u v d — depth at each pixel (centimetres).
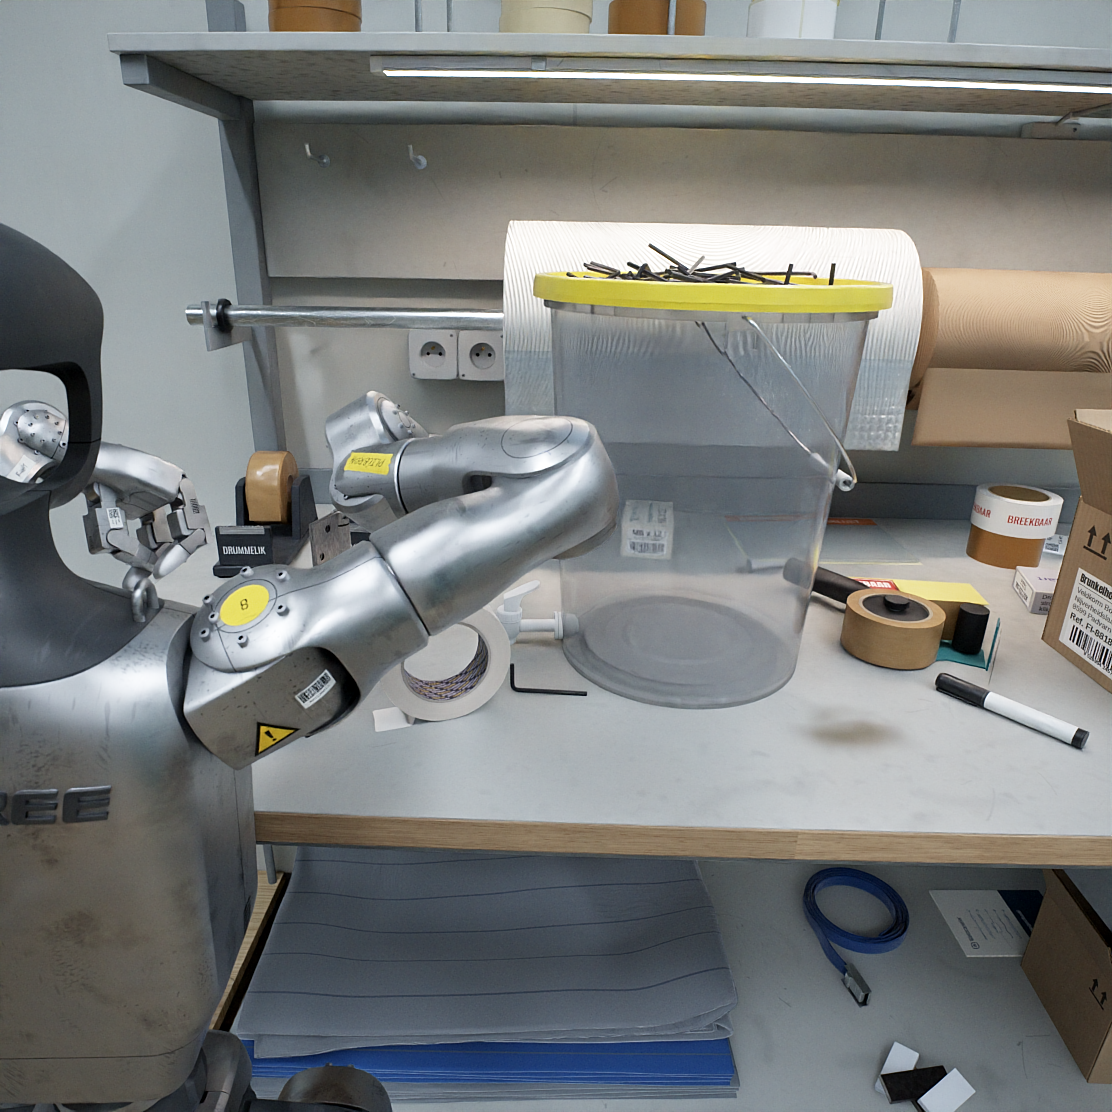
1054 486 130.8
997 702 74.1
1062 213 112.2
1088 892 95.5
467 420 129.6
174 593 97.3
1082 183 110.7
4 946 39.1
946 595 100.5
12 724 34.8
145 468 68.6
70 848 36.8
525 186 113.2
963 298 97.5
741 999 124.4
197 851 39.9
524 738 70.0
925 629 80.3
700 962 112.8
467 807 61.2
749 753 68.4
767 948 133.8
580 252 94.8
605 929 122.4
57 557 39.3
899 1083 108.9
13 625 35.5
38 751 35.1
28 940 39.0
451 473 47.5
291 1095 59.3
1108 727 72.8
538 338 95.1
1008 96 96.8
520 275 94.0
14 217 120.0
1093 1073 110.6
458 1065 106.9
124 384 129.0
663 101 107.4
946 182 111.3
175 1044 43.3
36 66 112.3
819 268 93.7
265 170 113.3
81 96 113.6
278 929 120.0
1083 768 66.9
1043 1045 117.1
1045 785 64.7
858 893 145.6
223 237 120.3
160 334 125.9
